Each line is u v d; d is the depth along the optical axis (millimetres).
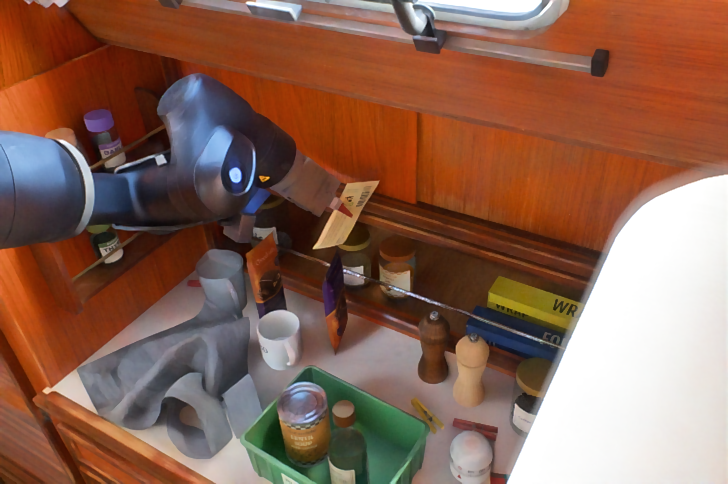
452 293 1266
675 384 168
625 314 205
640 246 238
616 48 552
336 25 686
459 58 662
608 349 195
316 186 916
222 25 820
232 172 752
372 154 1013
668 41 520
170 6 771
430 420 1037
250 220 873
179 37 908
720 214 226
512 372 1080
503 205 949
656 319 193
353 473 874
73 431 1122
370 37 698
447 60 674
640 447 155
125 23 945
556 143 849
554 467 166
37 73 951
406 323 1158
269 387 1111
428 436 1018
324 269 1343
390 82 766
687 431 155
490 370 1121
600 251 906
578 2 523
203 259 1392
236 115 785
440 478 958
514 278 1295
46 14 961
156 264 1268
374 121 974
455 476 952
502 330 1108
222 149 745
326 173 920
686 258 212
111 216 756
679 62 536
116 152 1032
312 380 1051
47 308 1073
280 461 988
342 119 1005
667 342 182
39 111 960
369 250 1389
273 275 1170
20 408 1300
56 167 579
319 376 1034
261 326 1134
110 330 1212
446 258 1356
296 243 1420
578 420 175
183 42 917
